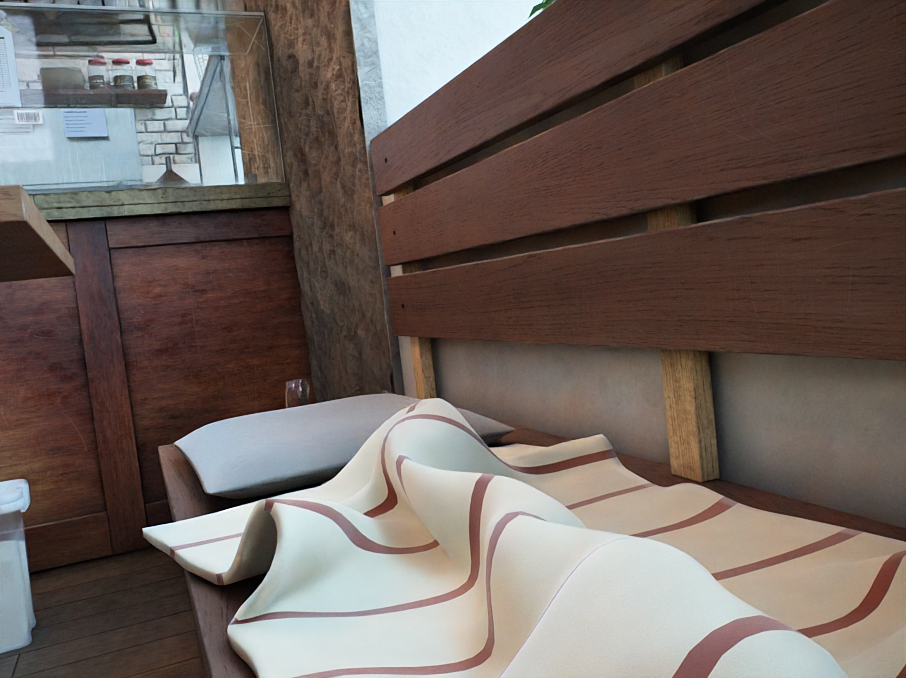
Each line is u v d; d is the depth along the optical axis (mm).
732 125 593
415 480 580
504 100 920
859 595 417
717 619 263
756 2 557
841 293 522
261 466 826
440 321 1200
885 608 399
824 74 513
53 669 1450
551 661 301
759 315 593
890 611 394
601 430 927
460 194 1071
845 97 500
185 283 2193
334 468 846
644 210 708
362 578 547
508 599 393
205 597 567
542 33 825
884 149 480
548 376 1029
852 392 595
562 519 458
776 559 502
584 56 760
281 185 2233
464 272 1092
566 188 820
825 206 525
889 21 466
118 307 2124
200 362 2213
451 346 1328
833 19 501
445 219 1130
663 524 587
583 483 721
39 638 1604
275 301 2296
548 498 487
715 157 614
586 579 320
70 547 2069
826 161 520
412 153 1218
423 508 562
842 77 501
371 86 1555
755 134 573
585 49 757
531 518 421
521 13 1697
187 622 1602
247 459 837
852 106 497
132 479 2126
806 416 639
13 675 1443
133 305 2139
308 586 525
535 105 857
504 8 1680
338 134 1714
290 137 2155
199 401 2213
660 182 679
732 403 716
